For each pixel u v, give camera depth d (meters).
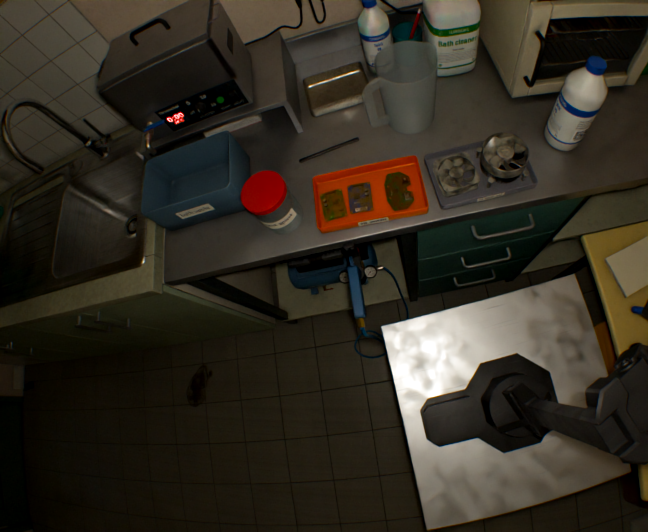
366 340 1.545
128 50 0.605
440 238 0.814
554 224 0.827
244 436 1.544
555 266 1.328
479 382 0.710
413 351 0.772
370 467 1.382
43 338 1.195
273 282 1.734
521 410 0.561
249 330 1.520
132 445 1.660
